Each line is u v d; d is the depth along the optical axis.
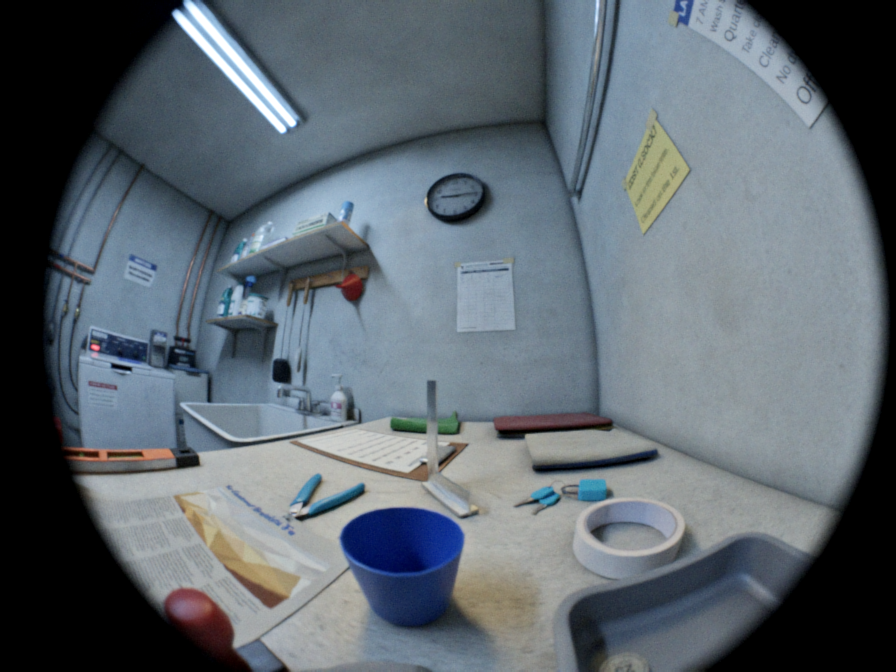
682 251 0.293
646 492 0.194
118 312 0.569
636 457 0.287
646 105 0.261
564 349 0.814
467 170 1.084
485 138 1.125
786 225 0.089
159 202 0.819
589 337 0.805
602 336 0.726
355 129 1.102
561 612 0.055
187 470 0.139
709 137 0.159
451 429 0.607
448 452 0.414
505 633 0.061
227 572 0.052
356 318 1.009
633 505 0.153
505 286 0.907
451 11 0.485
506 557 0.137
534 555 0.135
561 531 0.164
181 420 0.857
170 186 0.884
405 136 1.212
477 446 0.491
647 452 0.284
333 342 1.008
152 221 0.797
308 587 0.076
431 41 0.634
